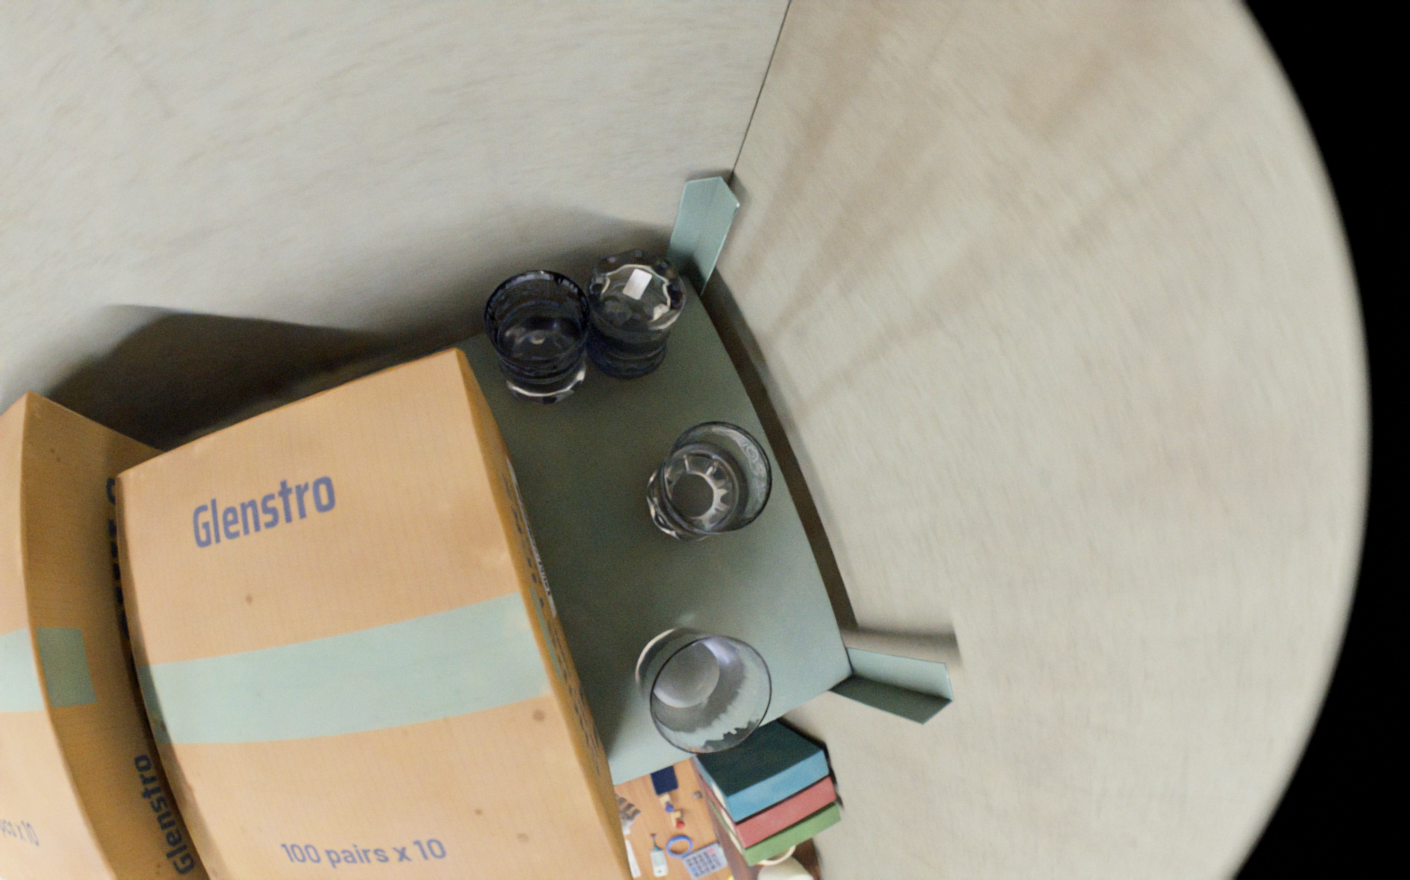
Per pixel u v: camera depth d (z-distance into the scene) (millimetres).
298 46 167
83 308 229
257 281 312
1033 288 156
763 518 416
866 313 296
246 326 351
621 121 302
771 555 406
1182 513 88
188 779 167
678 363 460
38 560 155
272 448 226
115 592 216
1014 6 88
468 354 462
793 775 502
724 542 410
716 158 366
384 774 180
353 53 187
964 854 230
